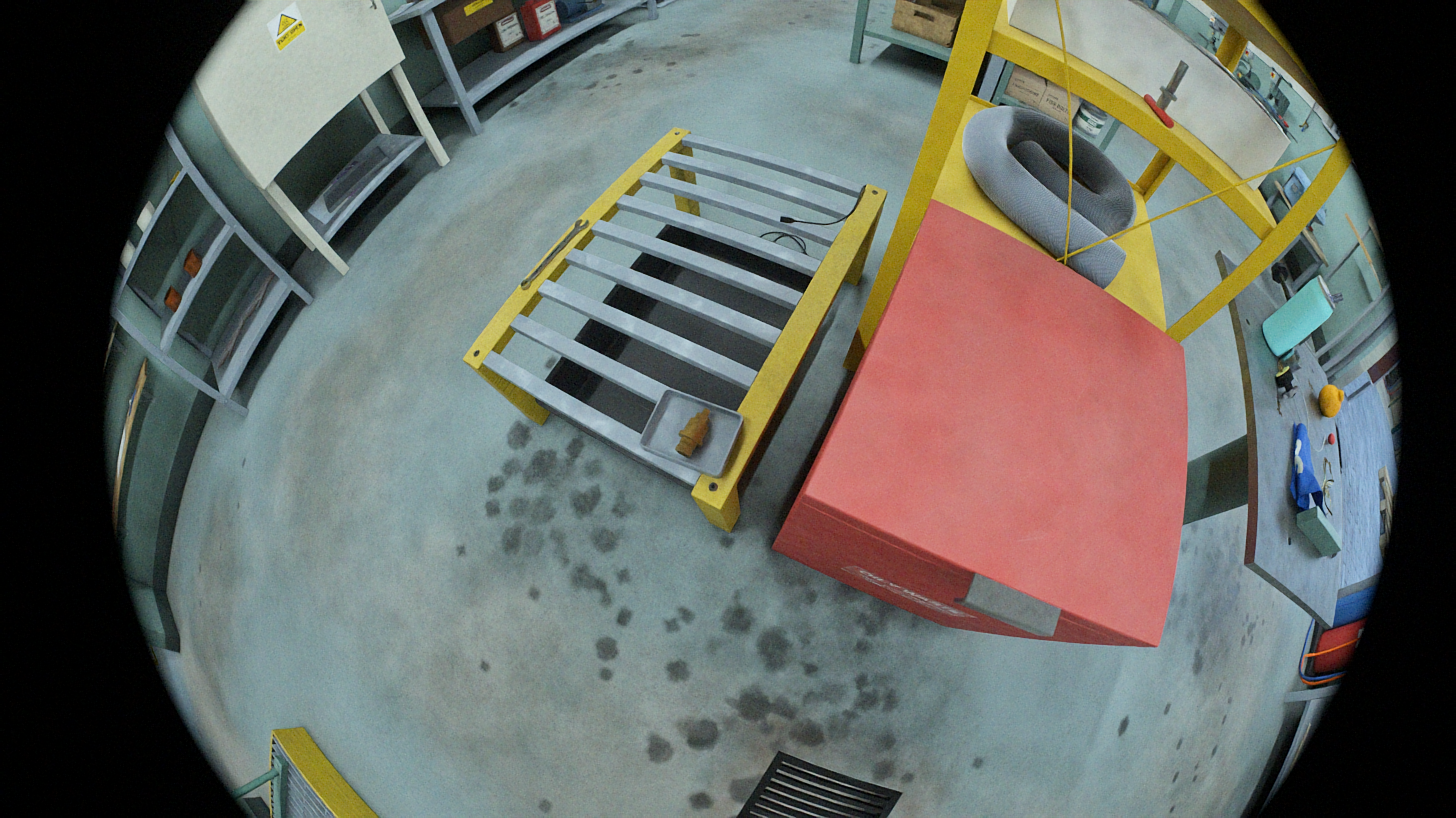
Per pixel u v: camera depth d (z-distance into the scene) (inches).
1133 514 12.97
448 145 59.18
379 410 39.12
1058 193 20.15
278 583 30.04
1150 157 64.55
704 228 32.29
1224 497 20.67
